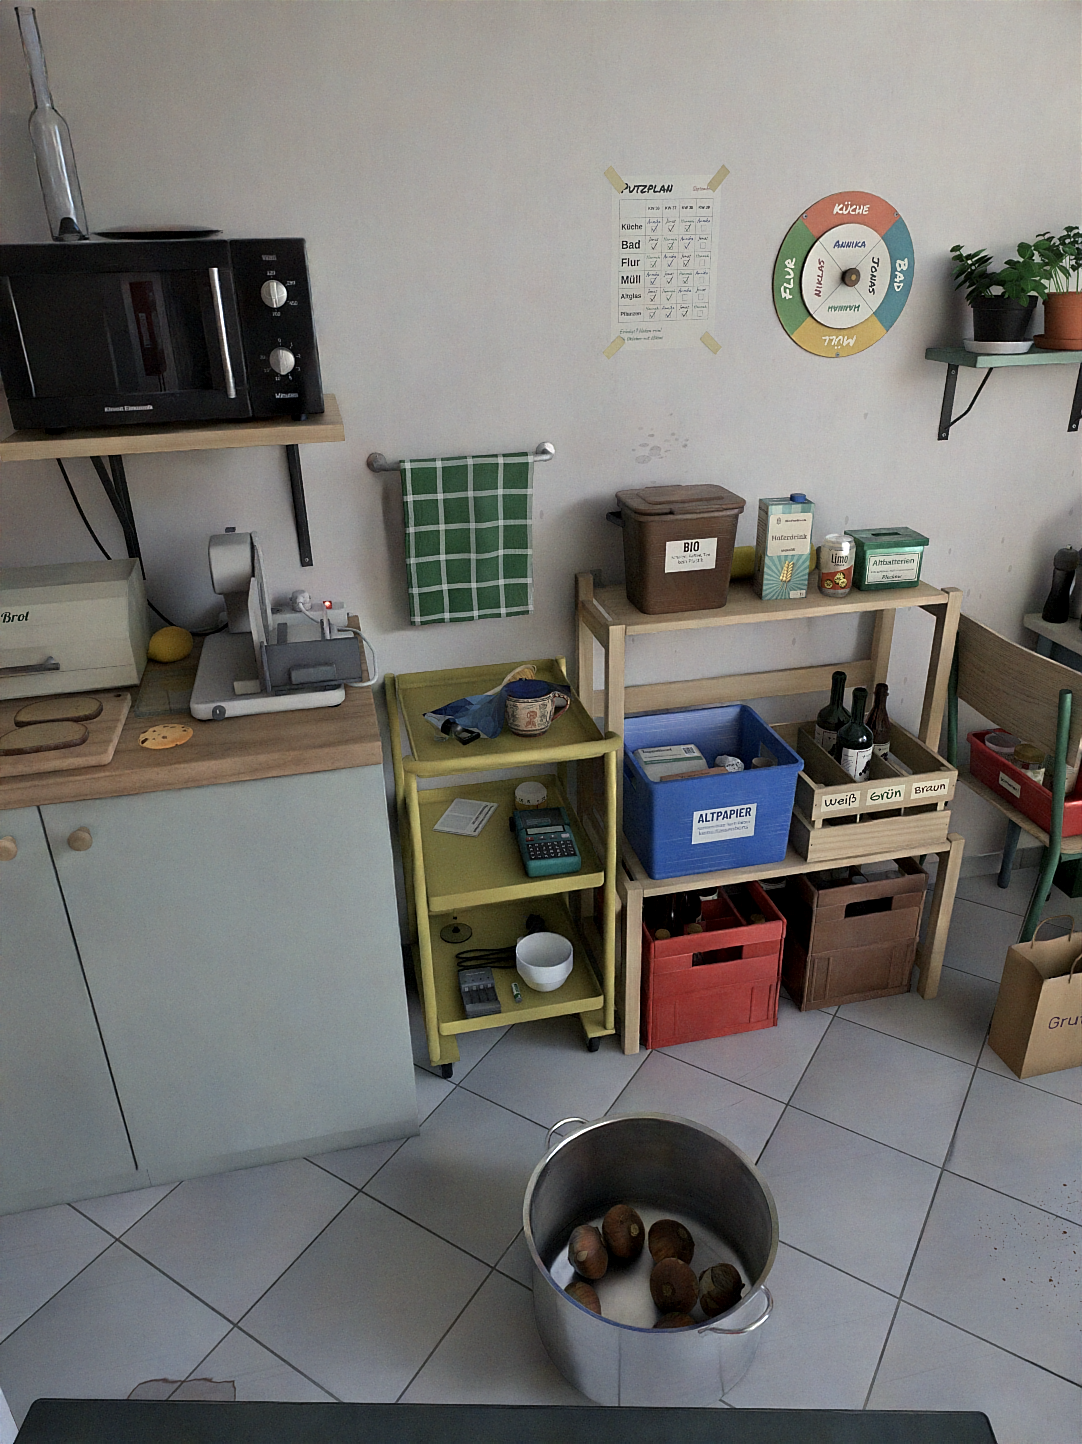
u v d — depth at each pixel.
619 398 1.982
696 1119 1.993
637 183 1.827
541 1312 1.533
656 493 1.919
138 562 1.837
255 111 1.654
